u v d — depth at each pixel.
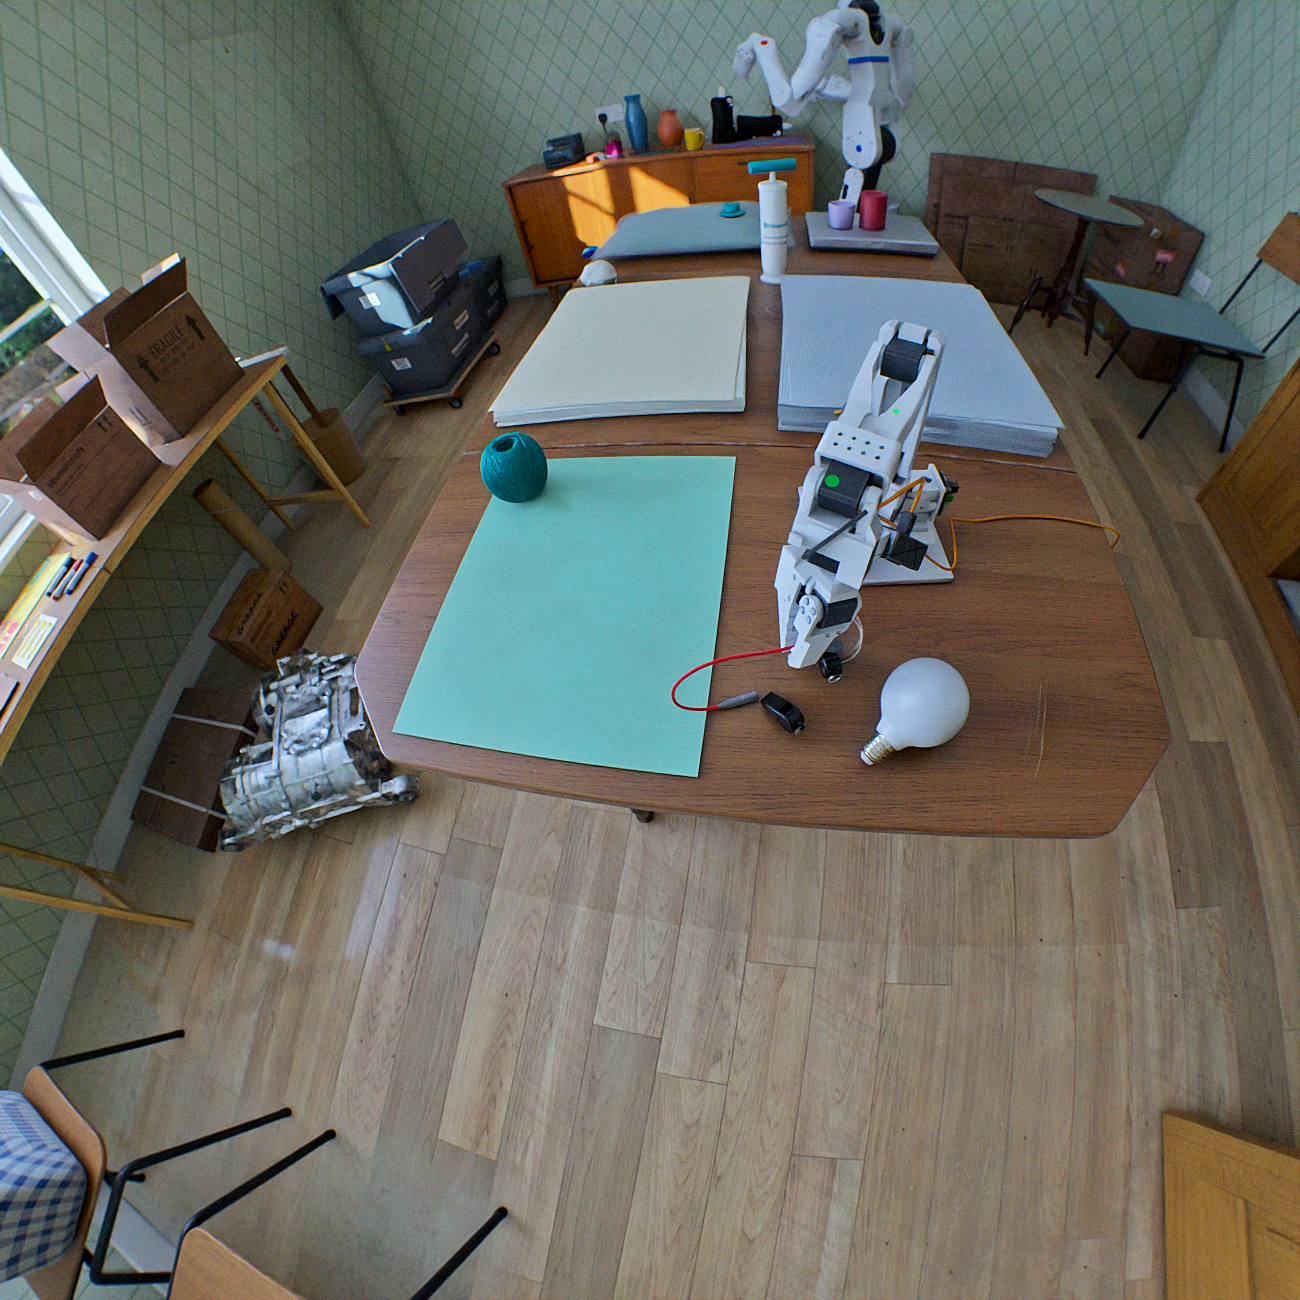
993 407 0.607
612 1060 0.913
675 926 1.050
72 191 0.861
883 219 1.009
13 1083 0.790
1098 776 0.395
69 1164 0.448
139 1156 0.786
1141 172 1.548
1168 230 1.449
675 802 0.458
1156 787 0.982
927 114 1.697
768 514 0.617
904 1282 0.576
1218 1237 0.397
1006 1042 0.793
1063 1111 0.687
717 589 0.567
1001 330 0.717
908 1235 0.628
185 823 1.265
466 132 2.087
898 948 0.946
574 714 0.514
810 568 0.376
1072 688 0.443
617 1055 0.918
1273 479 1.035
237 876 1.227
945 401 0.624
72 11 0.636
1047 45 1.268
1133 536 1.370
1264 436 1.051
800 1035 0.889
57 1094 0.543
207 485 1.471
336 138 1.764
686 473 0.673
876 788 0.434
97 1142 0.501
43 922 1.007
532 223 2.217
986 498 0.585
